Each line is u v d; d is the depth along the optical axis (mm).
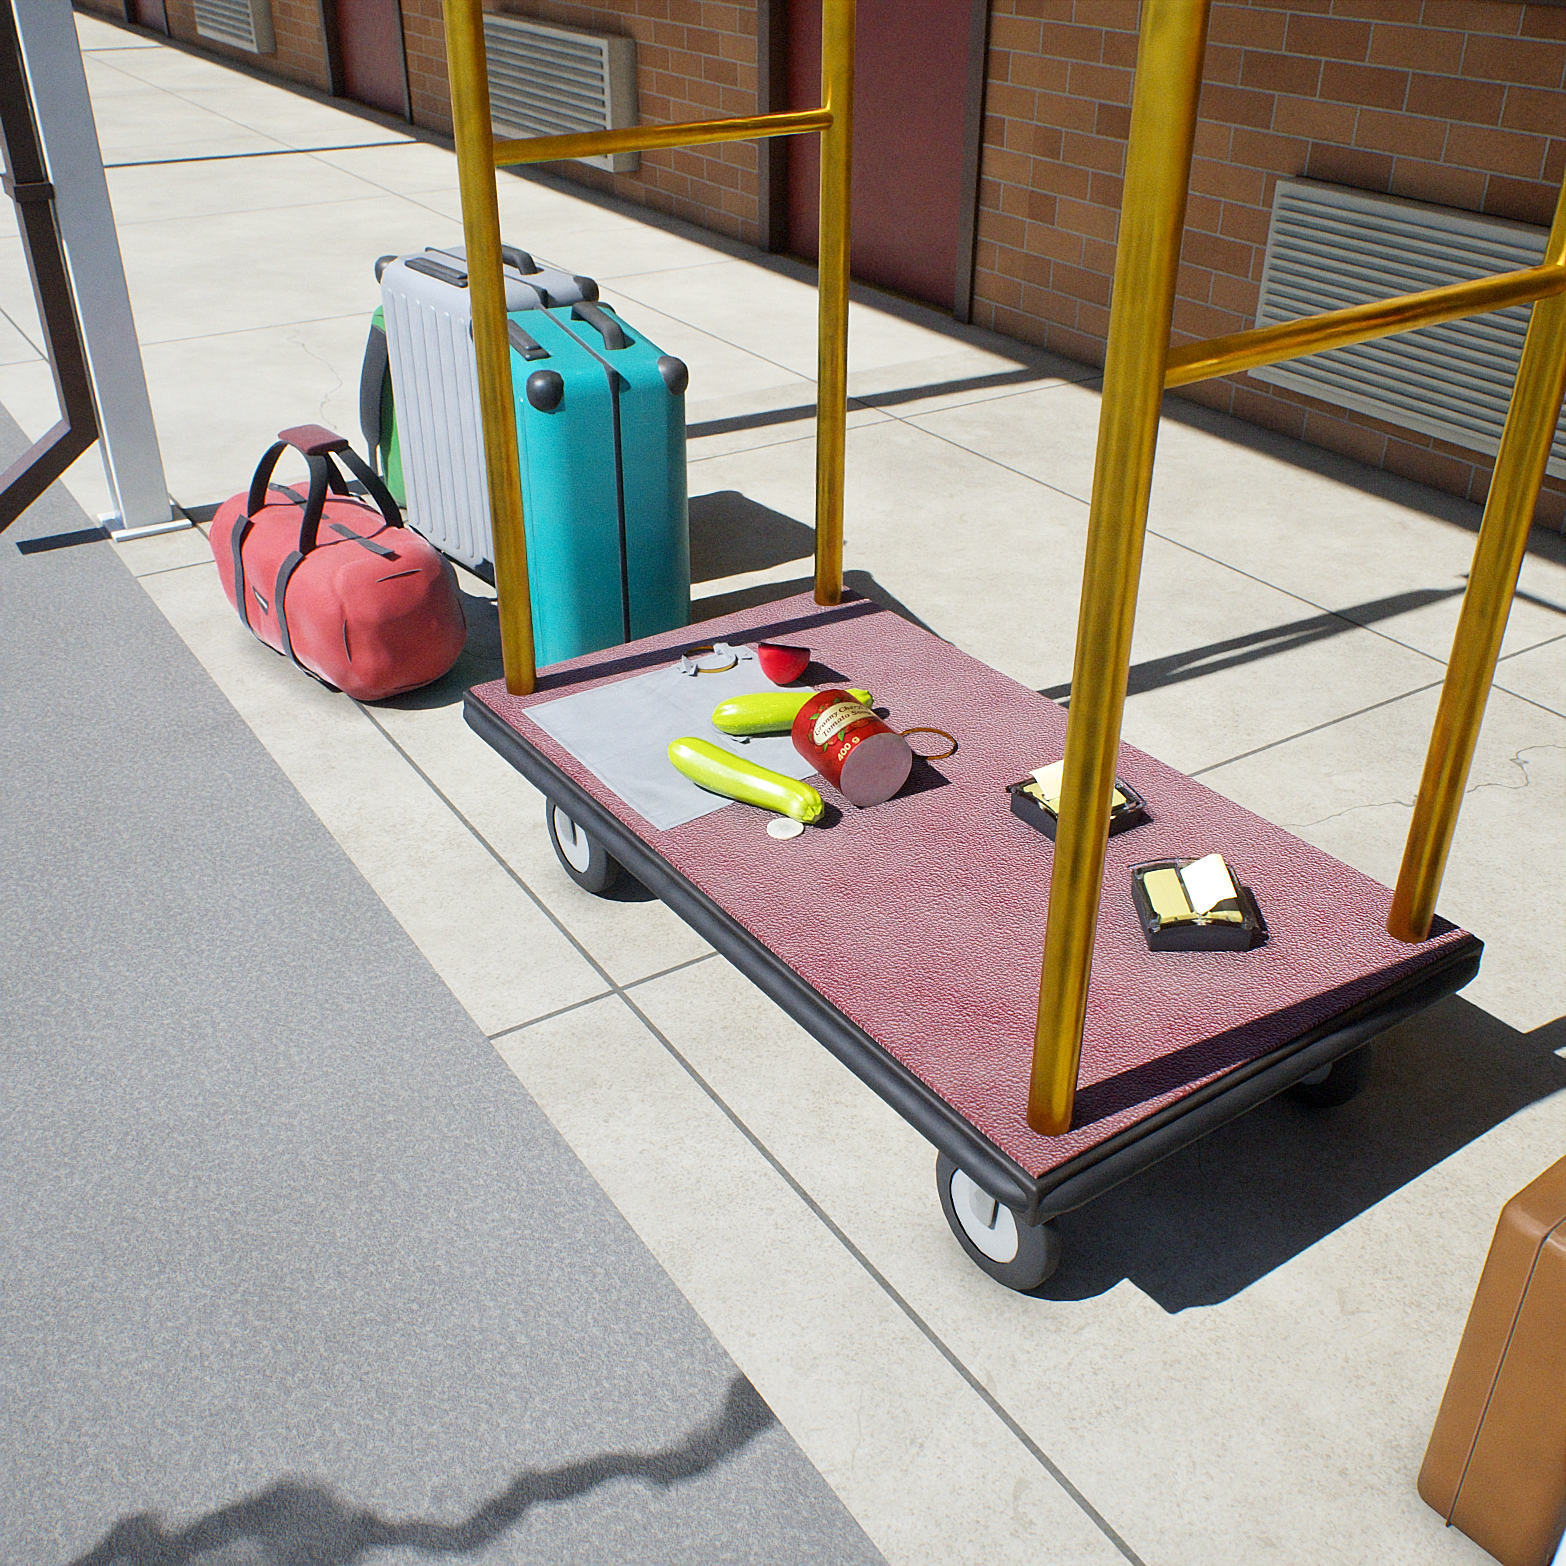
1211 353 1029
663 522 2250
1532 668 2576
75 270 2787
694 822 1714
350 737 2366
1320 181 3292
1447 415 3117
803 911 1574
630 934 1950
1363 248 3181
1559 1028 1804
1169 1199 1577
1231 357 1038
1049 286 4042
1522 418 1282
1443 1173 1609
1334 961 1508
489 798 2220
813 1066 1744
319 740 2358
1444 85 3009
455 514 2722
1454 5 2950
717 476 3317
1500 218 2988
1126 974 1490
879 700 1954
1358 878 1628
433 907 1996
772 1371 1400
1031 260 4071
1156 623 2715
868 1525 1274
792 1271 1497
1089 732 1119
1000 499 3211
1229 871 1574
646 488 2216
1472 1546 1260
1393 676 2549
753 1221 1550
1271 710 2450
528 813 2187
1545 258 1234
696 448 3465
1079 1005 1241
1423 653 2621
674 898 1627
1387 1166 1617
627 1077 1727
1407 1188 1591
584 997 1845
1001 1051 1396
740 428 3581
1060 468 3367
